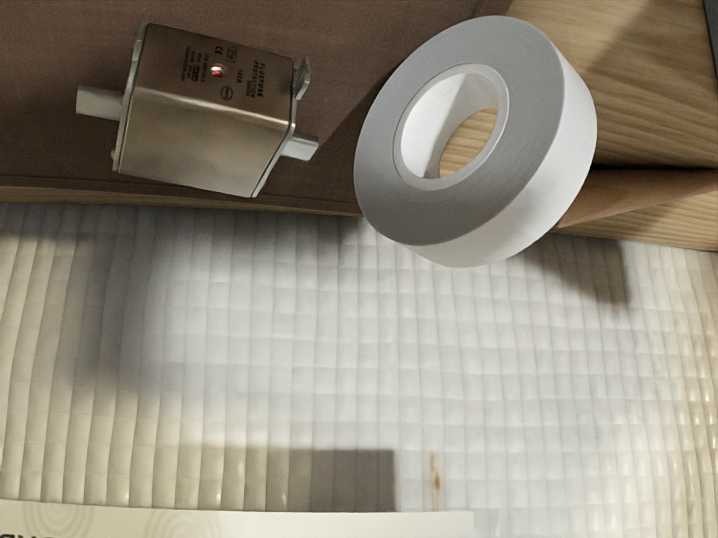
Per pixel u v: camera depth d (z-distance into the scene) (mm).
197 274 272
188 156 186
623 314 298
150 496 238
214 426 251
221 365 260
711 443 283
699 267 317
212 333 264
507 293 292
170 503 238
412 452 260
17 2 153
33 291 258
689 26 168
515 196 141
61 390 246
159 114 166
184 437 248
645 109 209
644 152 235
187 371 257
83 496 233
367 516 189
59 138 217
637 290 305
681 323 303
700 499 272
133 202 272
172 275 270
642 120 215
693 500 271
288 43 178
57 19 161
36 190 258
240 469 247
